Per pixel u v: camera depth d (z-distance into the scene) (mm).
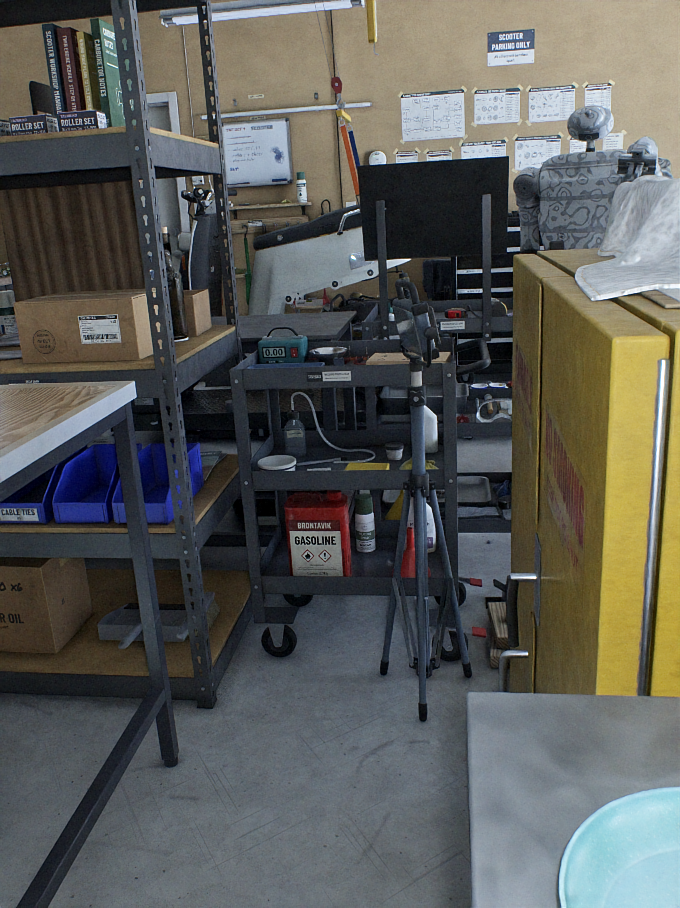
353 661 2213
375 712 1983
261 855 1558
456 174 2258
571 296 752
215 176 2230
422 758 1807
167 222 5832
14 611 2126
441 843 1561
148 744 1911
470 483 2947
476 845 395
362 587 2118
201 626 1967
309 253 4256
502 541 2933
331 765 1802
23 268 2466
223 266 2303
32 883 1247
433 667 2039
